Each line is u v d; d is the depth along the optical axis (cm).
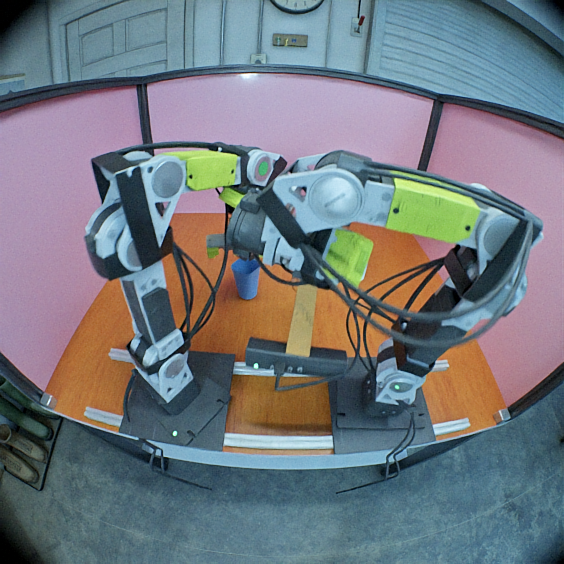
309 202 20.1
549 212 35.9
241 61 102.8
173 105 73.2
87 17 64.6
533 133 35.7
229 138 83.7
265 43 96.4
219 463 81.7
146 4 70.1
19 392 79.7
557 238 34.4
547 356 35.7
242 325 61.0
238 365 50.7
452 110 65.3
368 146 85.9
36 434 79.4
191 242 86.7
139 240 21.9
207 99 73.2
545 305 37.9
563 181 30.7
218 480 93.2
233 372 50.6
